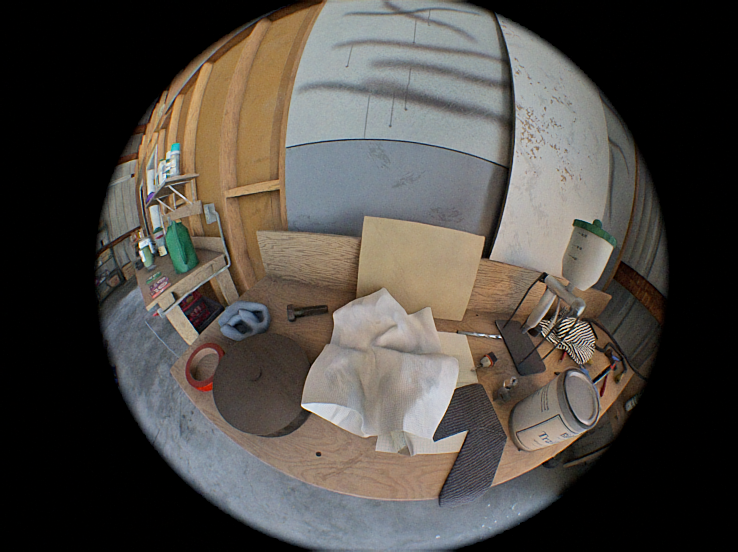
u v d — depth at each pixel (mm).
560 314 317
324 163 384
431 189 390
